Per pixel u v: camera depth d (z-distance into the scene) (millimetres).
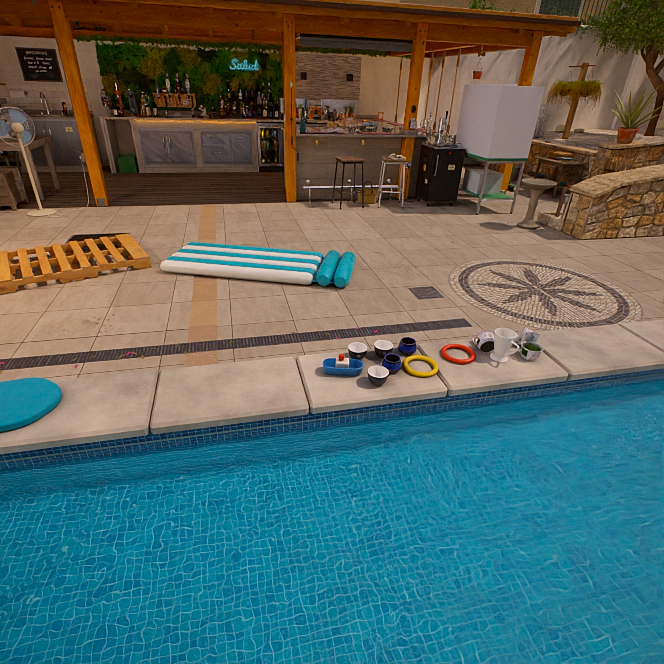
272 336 2979
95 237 4703
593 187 5002
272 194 6782
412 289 3752
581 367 1895
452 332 3111
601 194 4875
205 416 1544
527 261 4453
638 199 5052
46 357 2674
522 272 4179
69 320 3093
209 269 3792
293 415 1616
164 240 4689
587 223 5052
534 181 5472
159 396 1633
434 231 5295
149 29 7999
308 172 6358
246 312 3283
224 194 6684
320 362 1866
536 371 1857
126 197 6321
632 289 3902
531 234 5310
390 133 6308
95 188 5706
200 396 1641
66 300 3366
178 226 5152
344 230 5216
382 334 3049
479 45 7236
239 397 1643
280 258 4015
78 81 5106
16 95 7557
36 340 2847
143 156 7852
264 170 8452
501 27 6068
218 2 4831
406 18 5319
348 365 1765
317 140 6165
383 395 1683
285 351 2823
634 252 4823
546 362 1921
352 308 3397
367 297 3582
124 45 7629
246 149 8181
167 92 8142
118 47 7625
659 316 3440
